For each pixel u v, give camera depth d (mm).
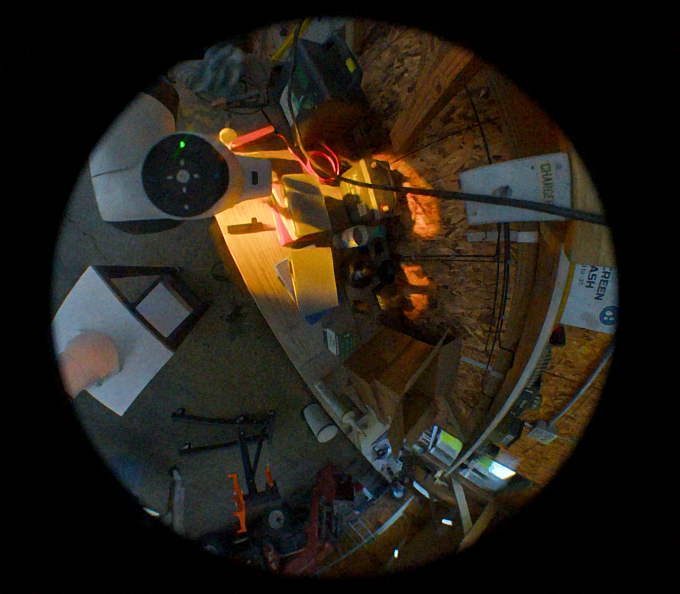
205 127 263
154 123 62
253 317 1313
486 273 419
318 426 1493
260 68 261
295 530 1433
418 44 151
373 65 270
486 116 196
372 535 2893
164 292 696
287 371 1571
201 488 1076
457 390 730
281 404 1587
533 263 275
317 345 593
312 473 2115
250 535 1500
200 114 241
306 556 930
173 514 459
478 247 407
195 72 170
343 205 553
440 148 337
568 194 52
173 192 83
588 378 172
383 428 959
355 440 857
